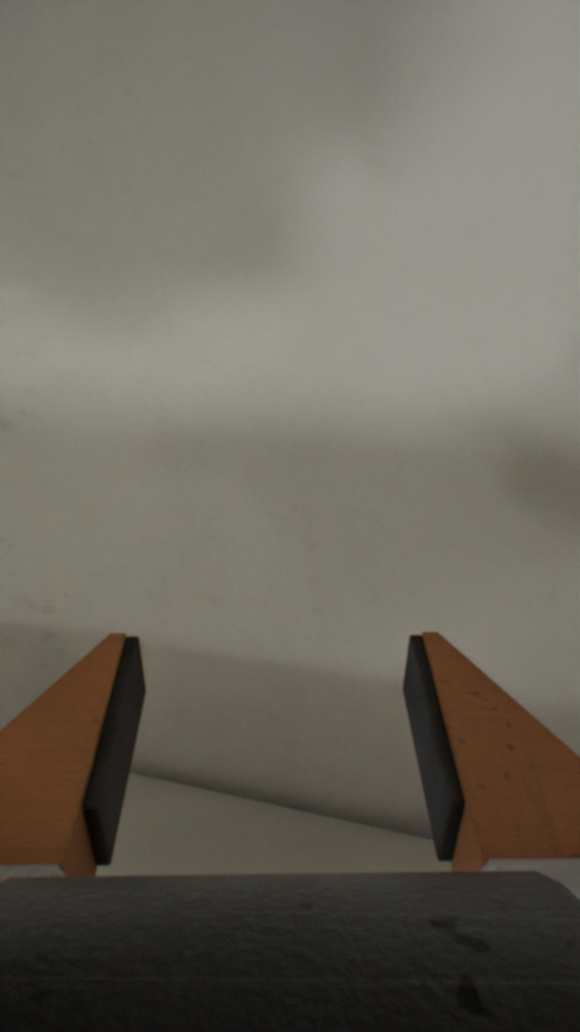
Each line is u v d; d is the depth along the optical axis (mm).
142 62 331
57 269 360
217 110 322
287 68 310
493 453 304
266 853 306
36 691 400
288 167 316
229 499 347
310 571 338
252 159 320
